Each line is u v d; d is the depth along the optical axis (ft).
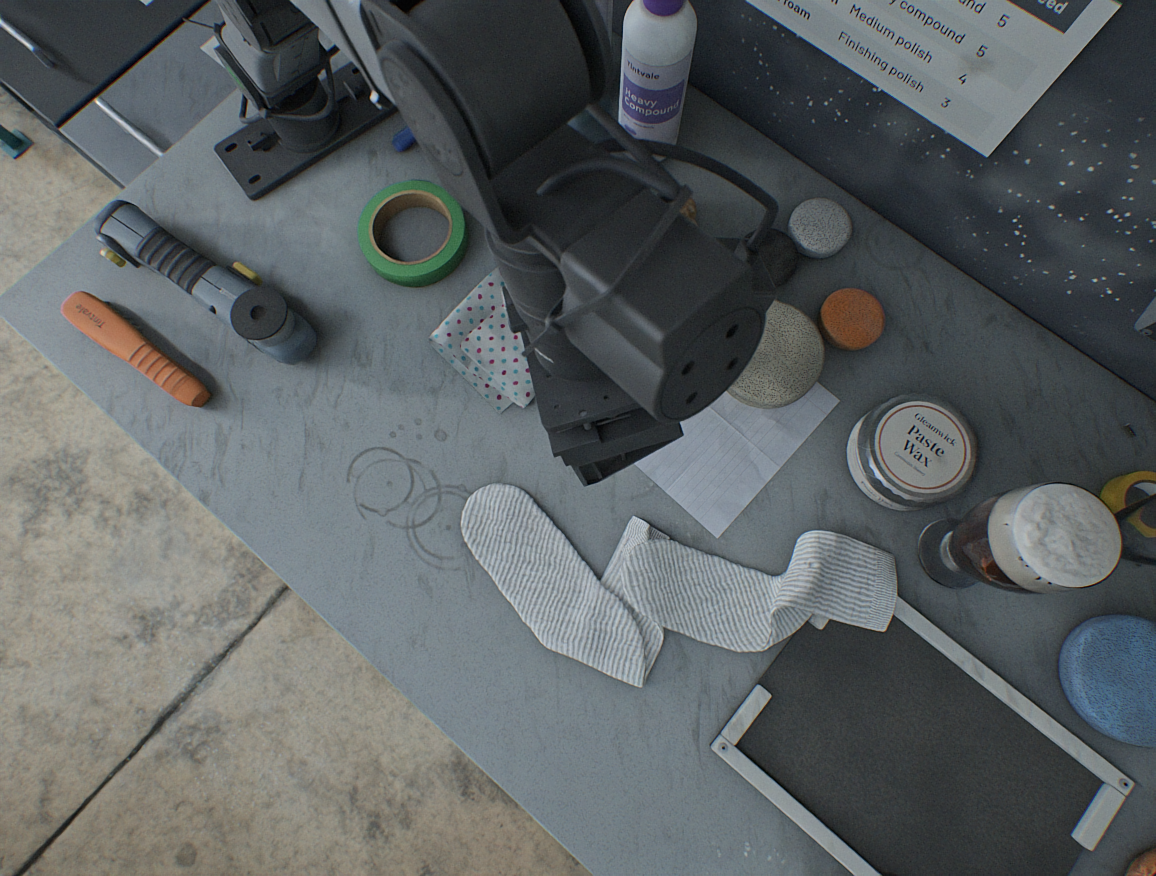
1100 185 1.747
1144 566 2.041
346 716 4.768
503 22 0.711
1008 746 1.921
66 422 5.295
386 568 2.071
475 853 4.559
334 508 2.116
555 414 1.207
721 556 2.065
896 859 1.860
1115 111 1.593
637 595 1.980
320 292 2.287
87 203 5.730
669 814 1.904
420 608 2.043
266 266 2.312
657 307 0.792
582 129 1.732
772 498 2.103
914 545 2.065
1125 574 2.036
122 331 2.155
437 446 2.156
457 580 2.060
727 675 1.988
